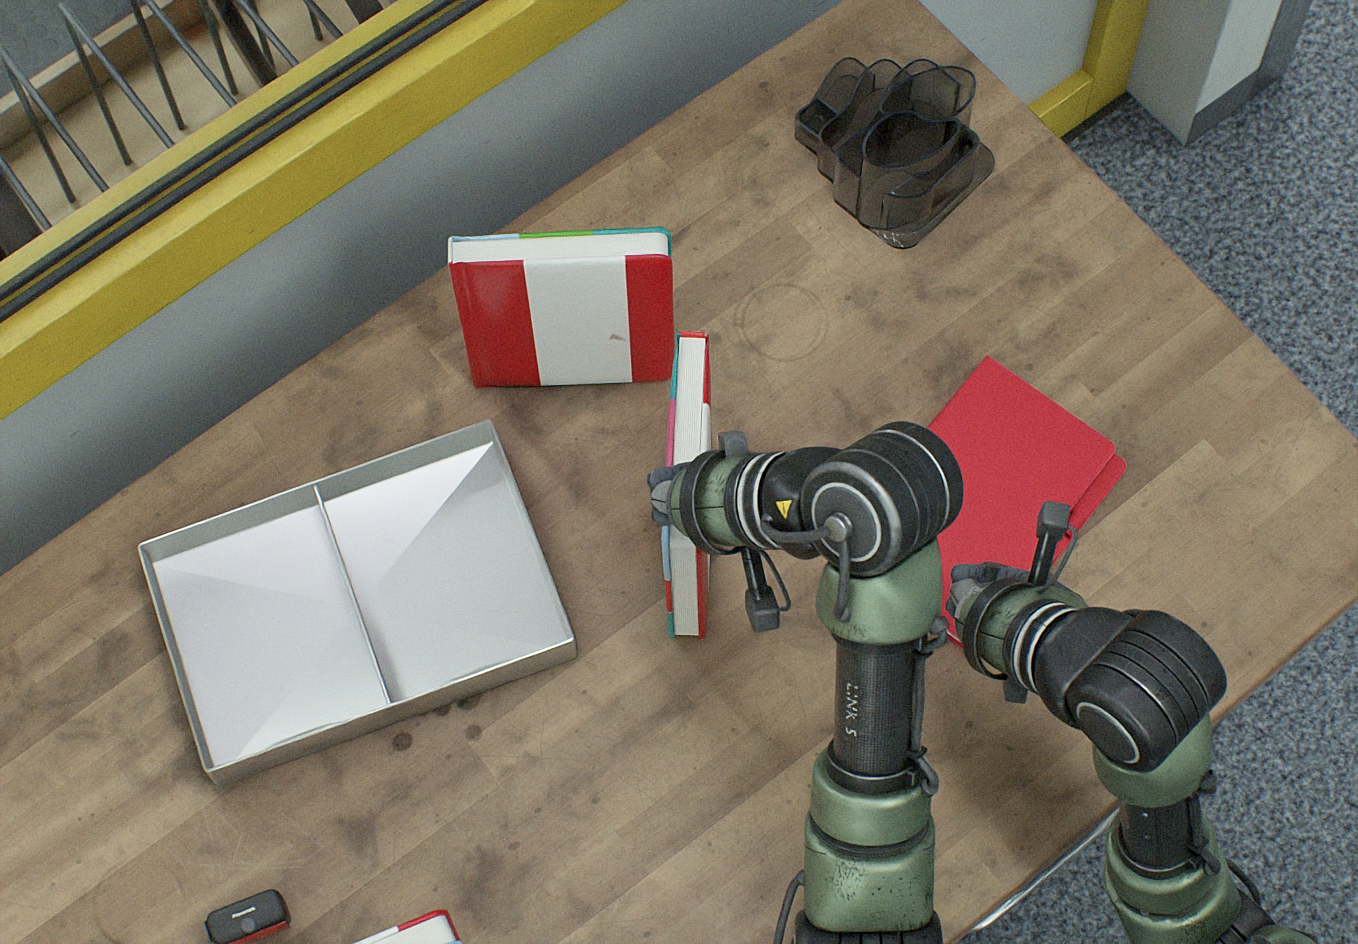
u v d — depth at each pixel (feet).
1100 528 5.686
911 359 5.899
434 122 5.982
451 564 5.666
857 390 5.864
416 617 5.608
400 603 5.624
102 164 9.121
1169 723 4.148
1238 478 5.735
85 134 9.188
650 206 6.112
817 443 5.802
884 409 5.839
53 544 5.727
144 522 5.748
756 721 5.491
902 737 4.399
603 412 5.852
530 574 5.650
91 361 5.880
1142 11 8.778
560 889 5.324
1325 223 9.070
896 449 4.138
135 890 5.337
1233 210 9.103
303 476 5.794
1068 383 5.860
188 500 5.772
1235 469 5.746
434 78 5.816
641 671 5.552
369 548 5.689
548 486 5.767
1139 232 6.049
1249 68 9.016
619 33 6.418
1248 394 5.836
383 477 5.754
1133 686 4.135
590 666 5.560
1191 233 9.059
